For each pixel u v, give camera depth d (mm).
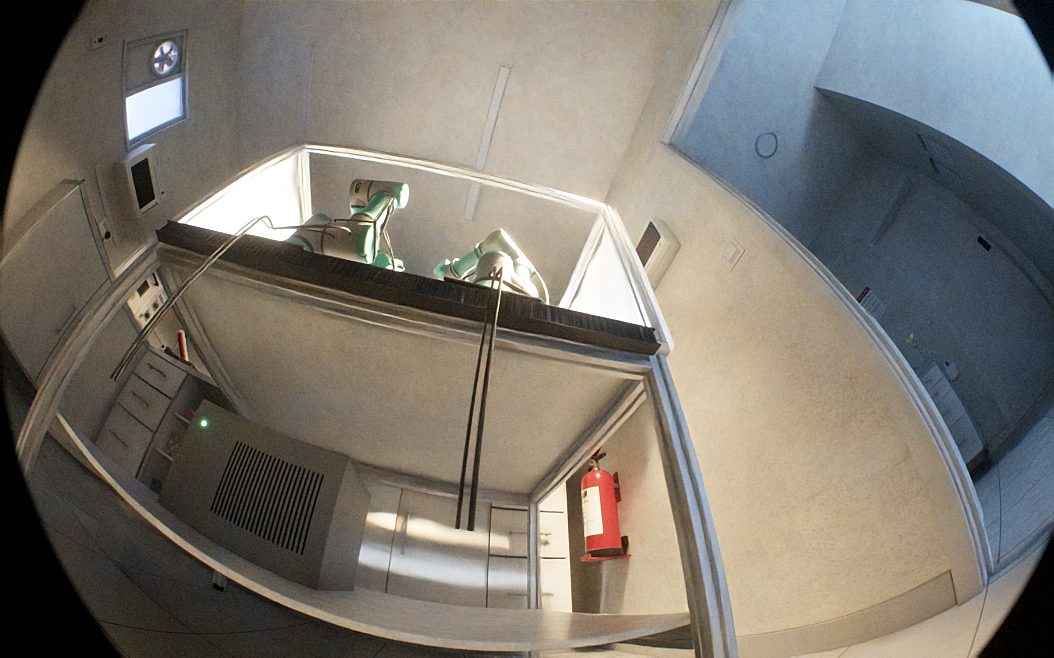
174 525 161
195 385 1042
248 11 1037
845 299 530
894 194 1590
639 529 1017
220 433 396
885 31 815
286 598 167
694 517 352
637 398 628
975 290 887
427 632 218
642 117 1898
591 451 778
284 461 433
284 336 552
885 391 370
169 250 355
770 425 651
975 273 888
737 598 508
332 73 1587
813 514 442
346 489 484
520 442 819
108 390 535
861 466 381
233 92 1424
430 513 1118
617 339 534
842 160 1983
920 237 1412
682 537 350
